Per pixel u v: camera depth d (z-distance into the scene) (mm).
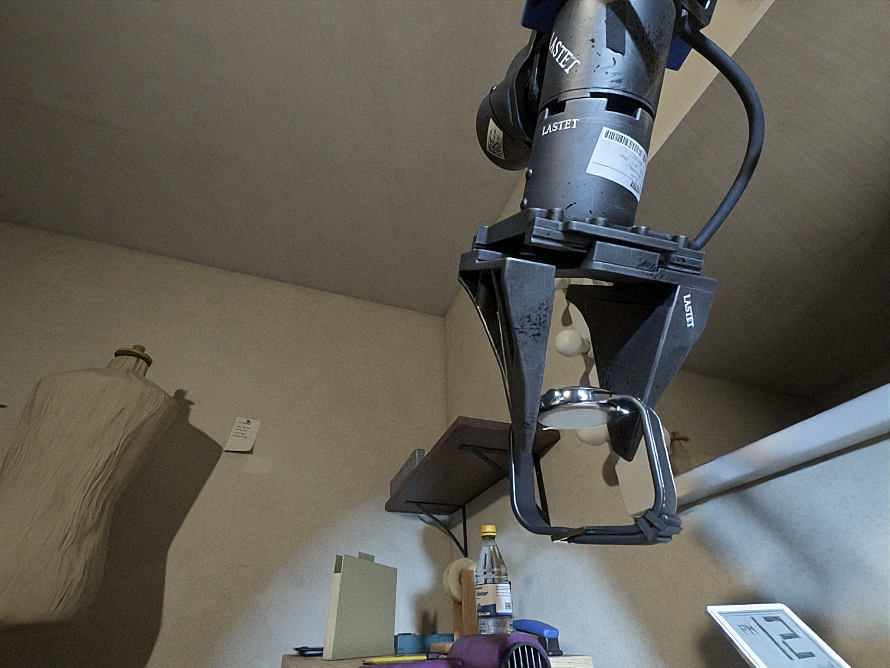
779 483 491
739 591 509
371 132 1368
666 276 158
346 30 1132
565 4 177
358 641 843
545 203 181
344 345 1833
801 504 464
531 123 226
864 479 414
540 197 183
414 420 1727
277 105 1288
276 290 1884
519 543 1030
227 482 1332
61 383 986
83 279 1577
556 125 178
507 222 191
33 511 832
